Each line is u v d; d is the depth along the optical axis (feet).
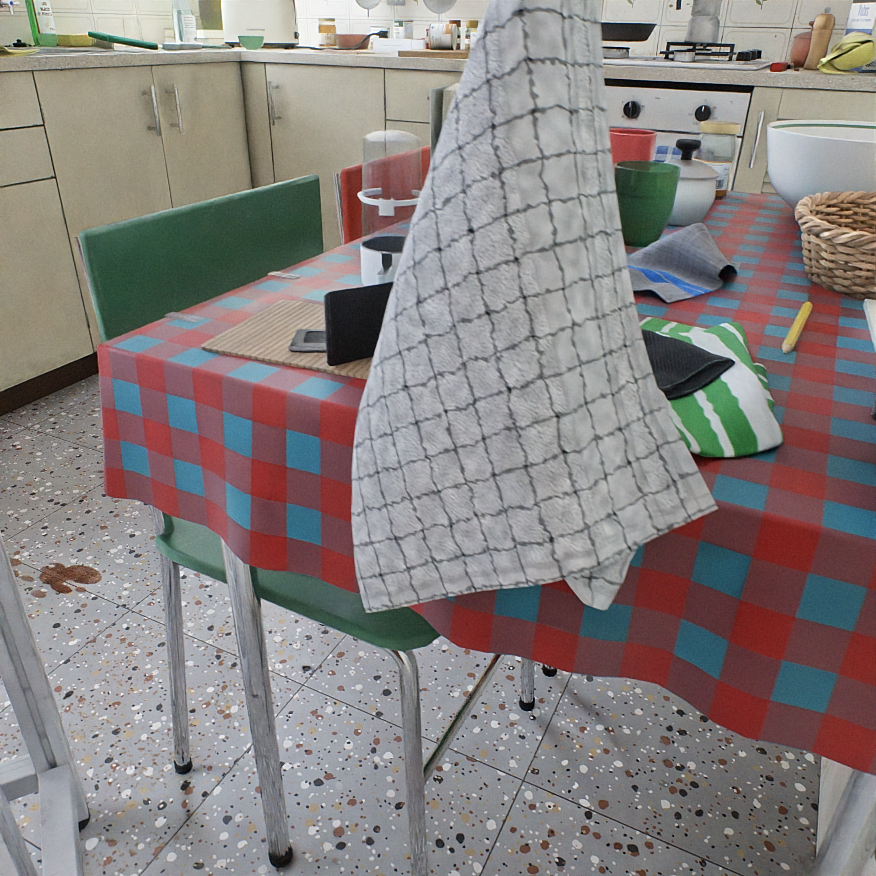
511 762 3.760
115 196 7.196
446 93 2.592
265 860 3.298
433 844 3.377
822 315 2.361
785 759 3.807
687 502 1.415
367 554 1.619
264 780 2.993
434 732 3.911
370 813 3.503
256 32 8.716
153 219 2.560
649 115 6.667
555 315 1.303
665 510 1.415
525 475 1.355
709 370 1.764
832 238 2.432
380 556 1.595
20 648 2.851
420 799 2.841
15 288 6.493
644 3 7.996
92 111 6.765
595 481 1.362
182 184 7.914
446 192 1.319
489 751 3.815
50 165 6.521
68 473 6.058
